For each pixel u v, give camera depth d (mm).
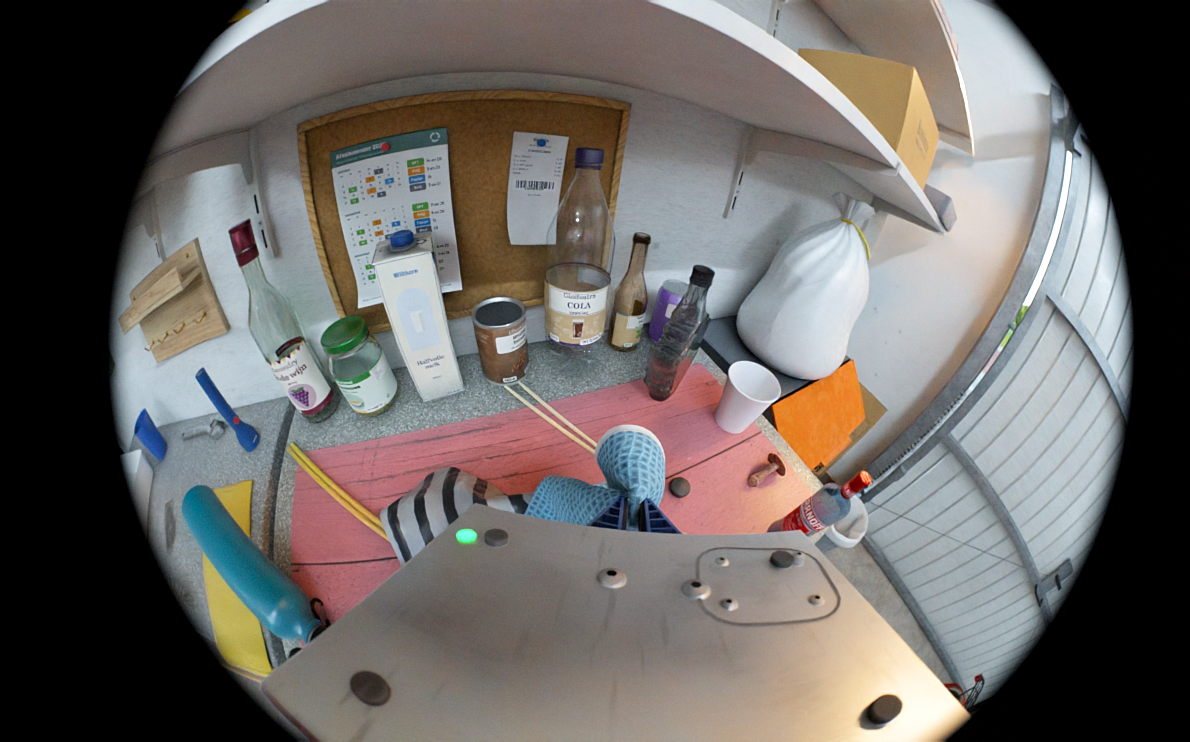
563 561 57
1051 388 268
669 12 85
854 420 597
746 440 407
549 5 83
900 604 701
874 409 1025
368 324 341
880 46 252
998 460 470
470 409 382
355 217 251
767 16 260
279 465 242
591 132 326
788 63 116
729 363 561
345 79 119
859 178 496
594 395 438
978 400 564
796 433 493
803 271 468
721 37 102
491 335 365
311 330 299
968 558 480
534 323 494
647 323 608
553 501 232
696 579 52
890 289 907
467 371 435
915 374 851
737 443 401
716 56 134
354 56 83
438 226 311
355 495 243
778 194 540
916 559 739
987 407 544
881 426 1010
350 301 308
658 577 54
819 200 607
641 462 159
